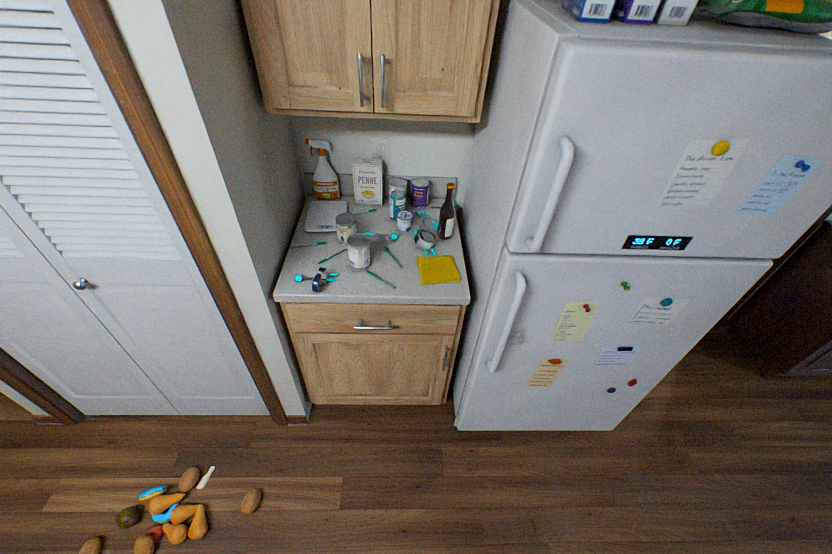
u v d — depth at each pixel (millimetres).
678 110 727
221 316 1314
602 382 1455
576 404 1579
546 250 973
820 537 1597
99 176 932
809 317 1905
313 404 1917
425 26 971
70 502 1558
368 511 1586
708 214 903
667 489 1706
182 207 944
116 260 1123
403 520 1569
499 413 1623
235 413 1827
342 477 1676
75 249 1093
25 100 815
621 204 877
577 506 1638
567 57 662
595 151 783
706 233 944
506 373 1393
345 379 1629
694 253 991
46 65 763
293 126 1466
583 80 685
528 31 857
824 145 784
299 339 1417
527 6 911
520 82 908
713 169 818
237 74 976
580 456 1793
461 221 1727
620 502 1658
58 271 1149
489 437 1838
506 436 1846
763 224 928
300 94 1080
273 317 1298
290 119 1447
